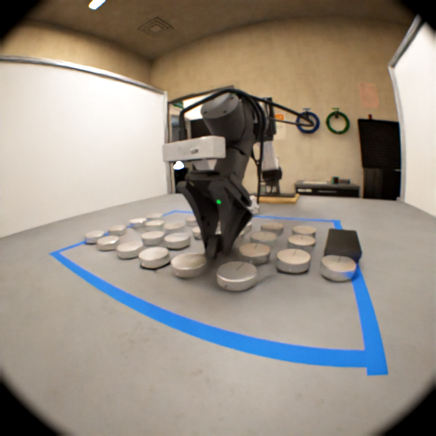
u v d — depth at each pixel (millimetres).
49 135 543
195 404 83
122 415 66
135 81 870
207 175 262
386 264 222
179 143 238
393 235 321
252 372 109
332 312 159
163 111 1124
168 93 2459
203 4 1333
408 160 594
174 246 346
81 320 152
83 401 66
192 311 184
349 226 412
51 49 1071
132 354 122
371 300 160
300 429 56
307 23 1455
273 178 794
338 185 1378
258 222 499
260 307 185
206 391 94
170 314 178
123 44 1860
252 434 59
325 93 1655
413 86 410
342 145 1719
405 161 618
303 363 109
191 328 159
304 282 221
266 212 604
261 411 75
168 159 255
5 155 388
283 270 250
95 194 781
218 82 2126
